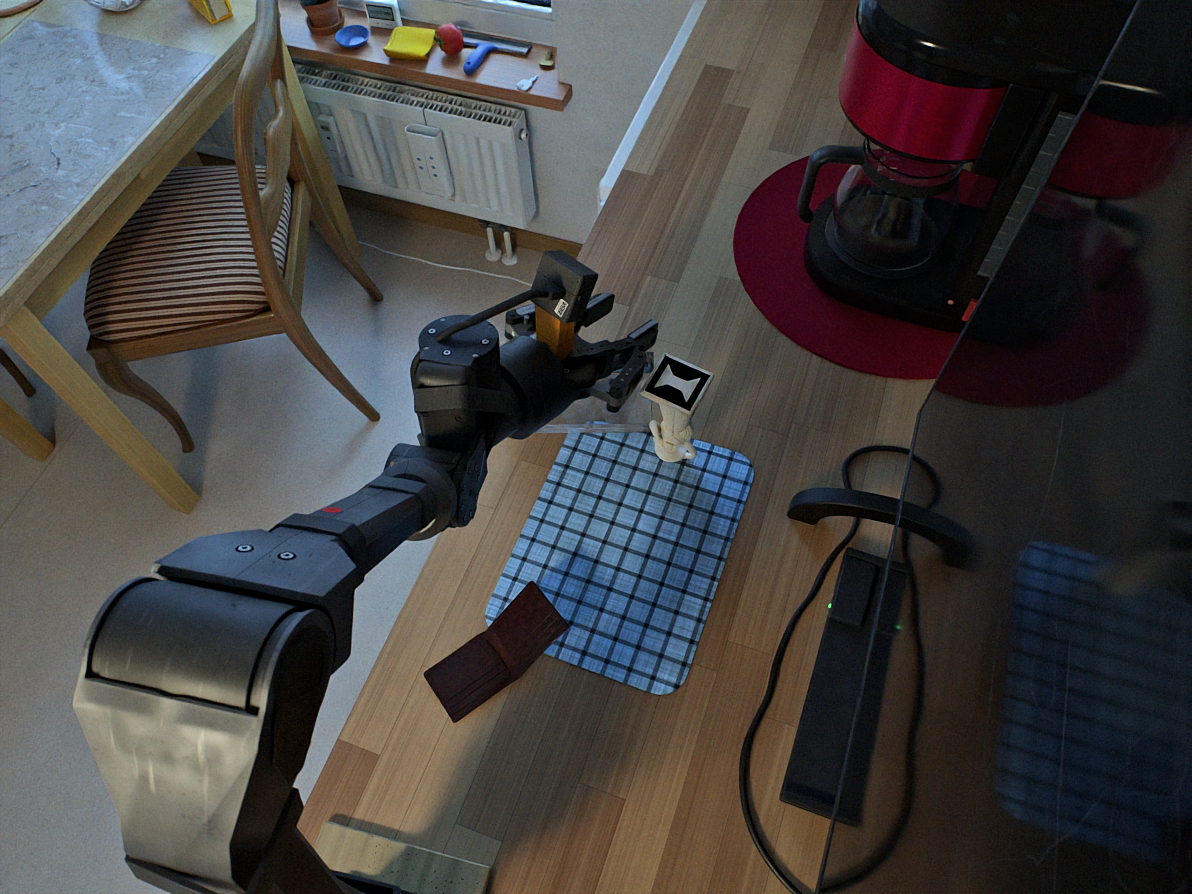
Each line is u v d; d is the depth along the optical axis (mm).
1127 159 388
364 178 2206
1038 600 338
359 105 1989
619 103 1852
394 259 2346
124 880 1571
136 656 325
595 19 1699
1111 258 371
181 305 1656
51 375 1479
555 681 745
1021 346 485
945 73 677
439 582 795
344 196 2433
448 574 798
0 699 1751
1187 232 296
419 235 2390
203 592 348
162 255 1694
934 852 370
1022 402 448
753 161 1070
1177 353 277
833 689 726
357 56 1926
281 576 365
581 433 871
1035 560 356
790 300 951
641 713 728
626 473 846
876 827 484
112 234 1556
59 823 1624
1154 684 230
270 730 324
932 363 902
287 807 376
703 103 1130
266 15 1408
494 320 2226
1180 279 291
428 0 1935
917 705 477
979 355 594
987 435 504
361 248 2371
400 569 1877
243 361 2182
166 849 343
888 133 746
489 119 1917
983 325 610
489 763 711
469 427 609
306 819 692
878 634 660
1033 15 675
